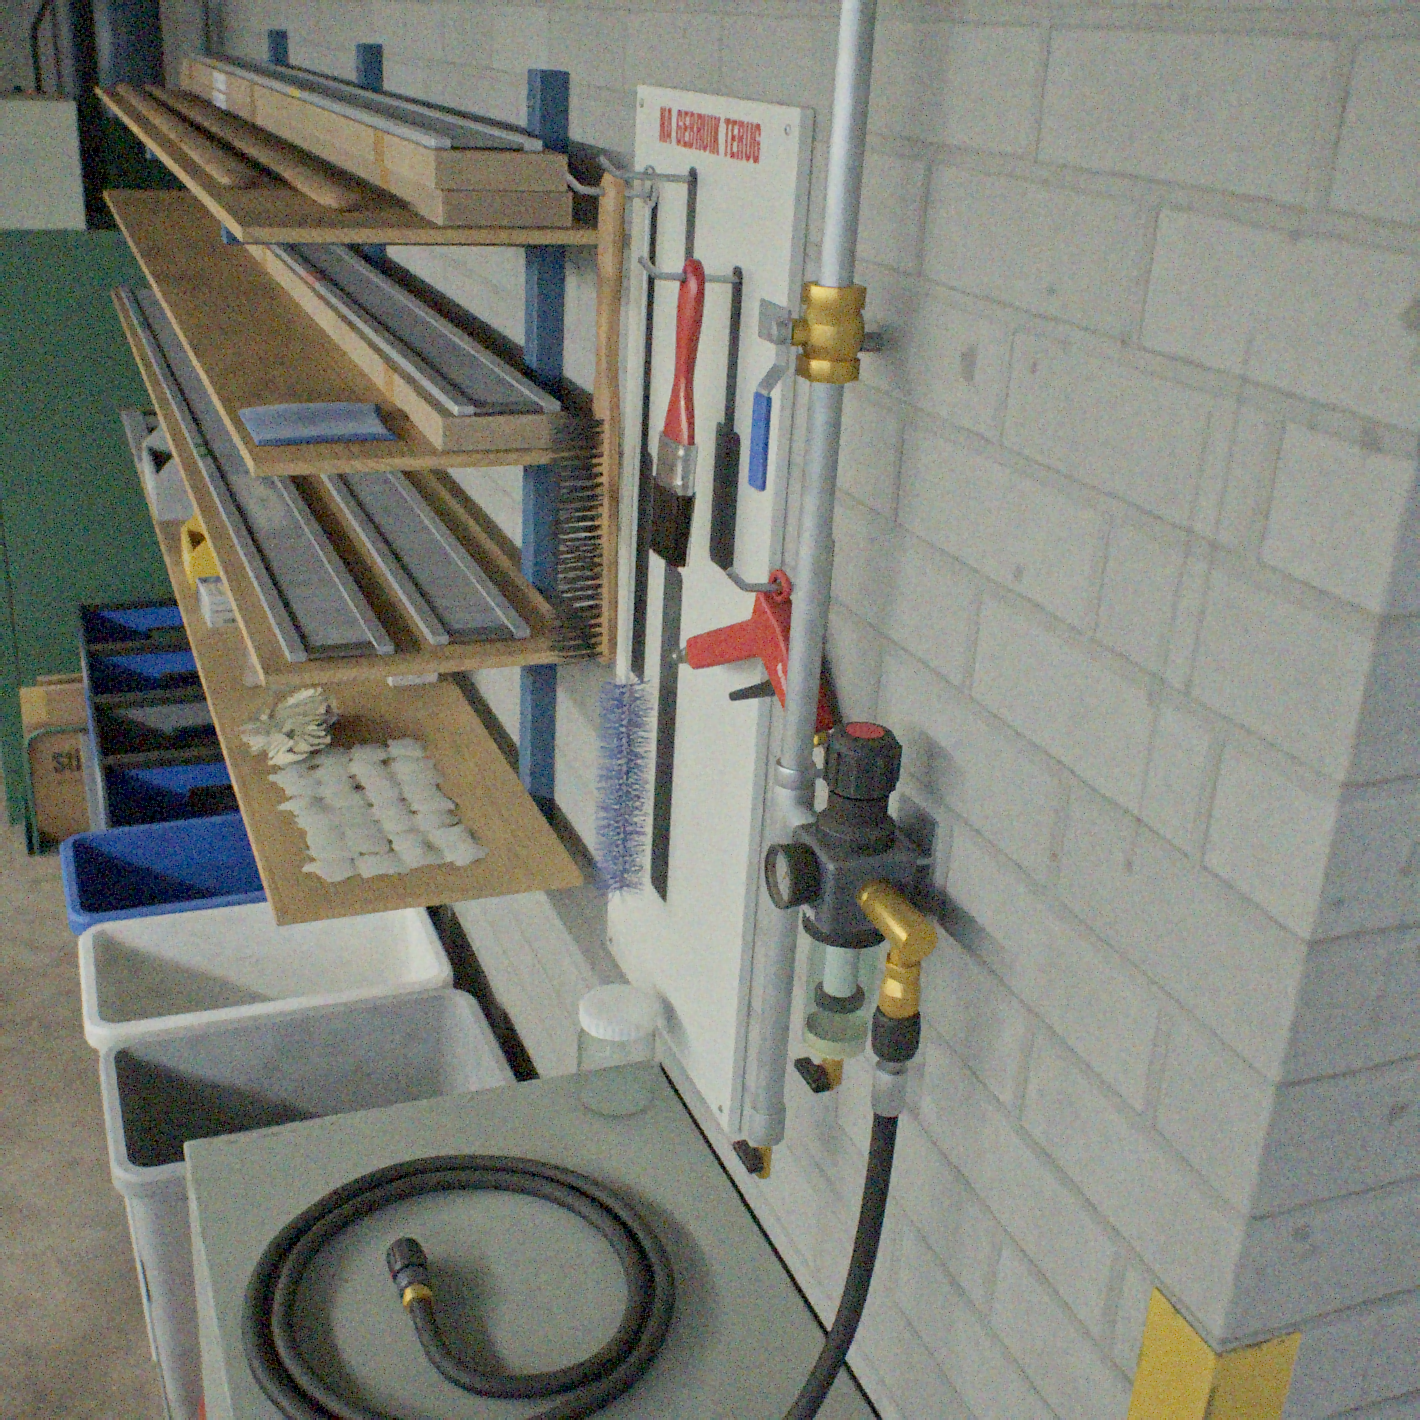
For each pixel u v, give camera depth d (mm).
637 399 1317
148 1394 2297
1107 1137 885
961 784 995
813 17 1081
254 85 2290
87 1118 2854
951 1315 1072
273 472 1393
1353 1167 797
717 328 1248
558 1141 1453
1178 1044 819
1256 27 702
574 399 1635
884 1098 1015
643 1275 1282
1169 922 817
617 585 1445
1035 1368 979
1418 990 765
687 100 1261
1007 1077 977
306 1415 1135
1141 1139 856
